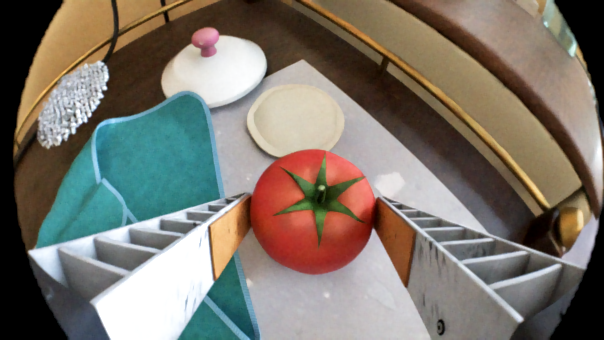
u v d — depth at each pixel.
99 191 0.131
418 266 0.067
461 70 0.191
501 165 0.206
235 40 0.191
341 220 0.102
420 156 0.174
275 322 0.118
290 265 0.104
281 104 0.174
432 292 0.056
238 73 0.174
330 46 0.225
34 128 0.159
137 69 0.198
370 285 0.130
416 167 0.168
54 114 0.121
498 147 0.154
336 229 0.100
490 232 0.150
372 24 0.237
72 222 0.120
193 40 0.159
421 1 0.180
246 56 0.182
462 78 0.195
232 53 0.180
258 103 0.177
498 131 0.192
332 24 0.280
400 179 0.163
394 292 0.129
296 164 0.110
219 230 0.080
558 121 0.133
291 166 0.109
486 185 0.168
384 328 0.119
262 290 0.125
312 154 0.114
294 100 0.176
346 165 0.117
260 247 0.136
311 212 0.102
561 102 0.144
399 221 0.085
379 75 0.210
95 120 0.168
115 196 0.134
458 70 0.194
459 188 0.165
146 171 0.149
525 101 0.153
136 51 0.211
